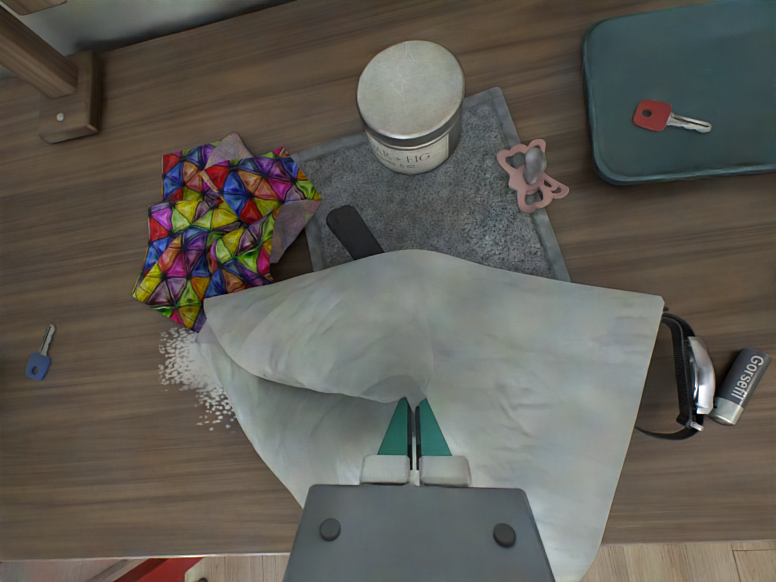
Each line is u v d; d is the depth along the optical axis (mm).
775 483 223
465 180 284
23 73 326
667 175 242
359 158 302
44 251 348
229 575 1116
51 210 355
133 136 352
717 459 230
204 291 308
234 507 278
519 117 288
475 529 102
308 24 338
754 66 260
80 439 310
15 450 319
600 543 234
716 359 239
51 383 324
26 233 356
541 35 296
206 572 1129
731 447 230
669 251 254
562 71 288
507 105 292
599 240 263
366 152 302
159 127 348
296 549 100
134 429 303
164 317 315
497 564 94
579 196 271
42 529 303
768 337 236
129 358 314
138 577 479
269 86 334
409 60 249
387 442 144
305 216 289
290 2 369
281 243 292
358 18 329
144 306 320
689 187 259
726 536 223
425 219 284
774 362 233
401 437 146
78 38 383
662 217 259
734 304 242
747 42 264
